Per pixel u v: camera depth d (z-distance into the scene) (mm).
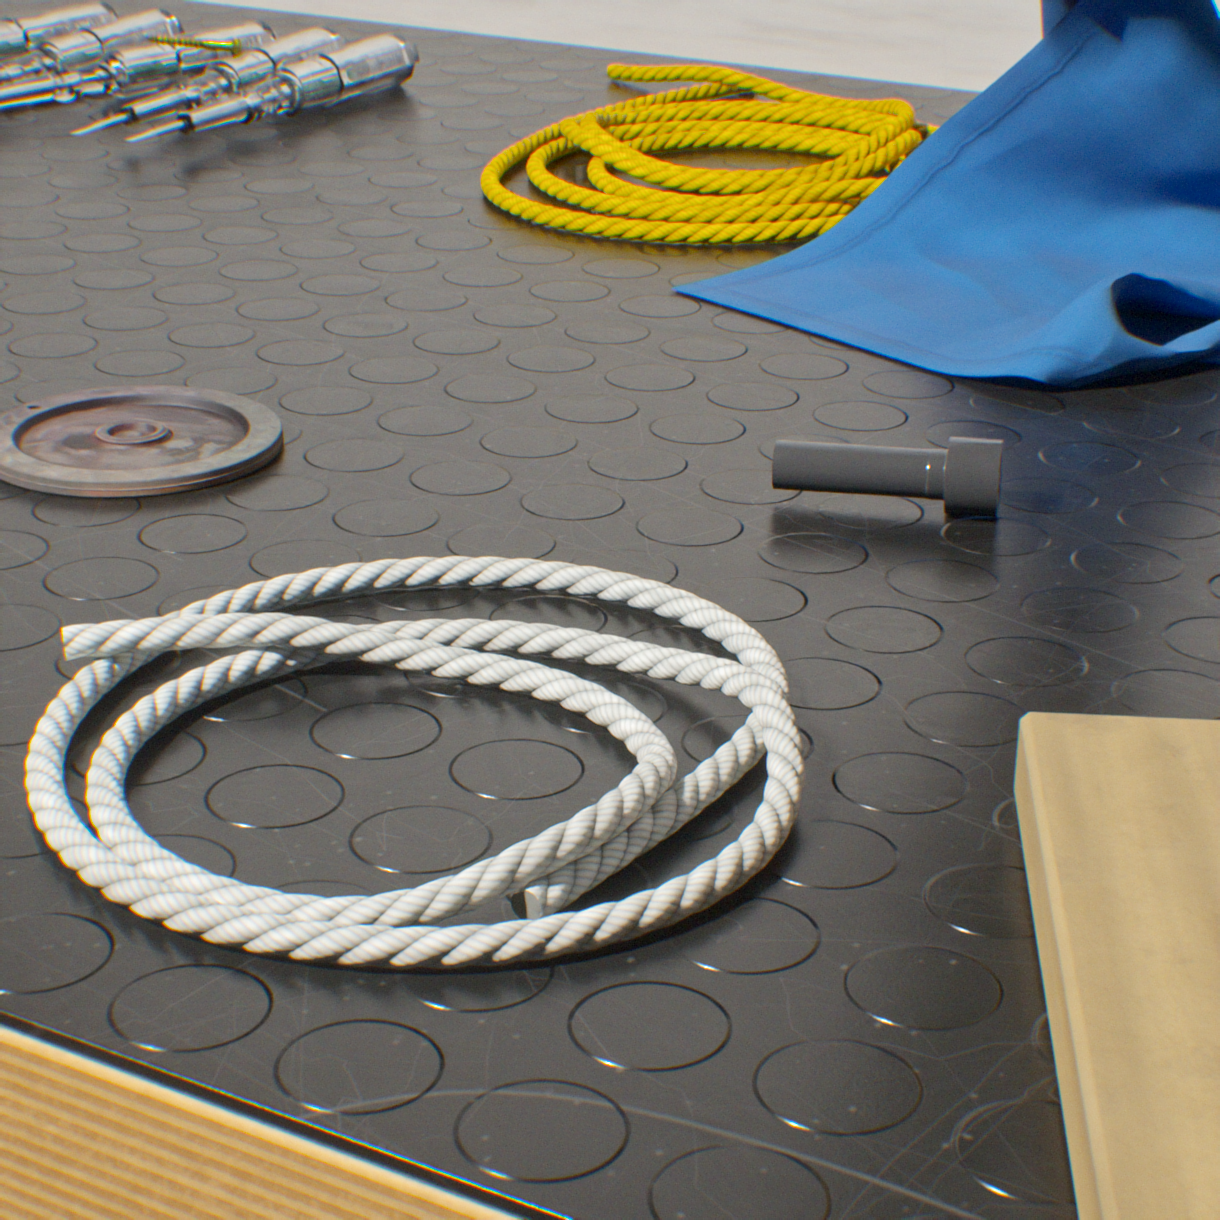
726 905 398
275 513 560
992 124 745
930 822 426
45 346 676
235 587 519
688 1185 329
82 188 847
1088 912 364
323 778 438
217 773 439
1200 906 366
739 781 439
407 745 451
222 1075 352
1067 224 763
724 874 396
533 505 567
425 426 618
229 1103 348
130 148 905
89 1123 364
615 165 862
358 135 930
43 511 559
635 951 385
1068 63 712
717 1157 335
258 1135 346
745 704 450
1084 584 527
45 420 612
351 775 439
